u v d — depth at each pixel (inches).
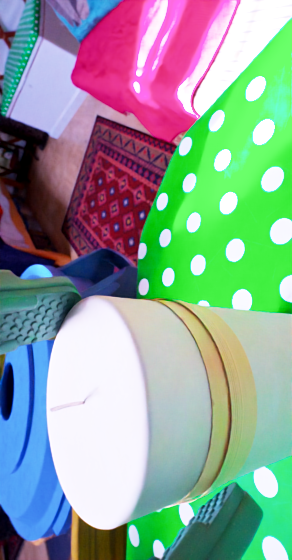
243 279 9.27
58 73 92.00
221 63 32.69
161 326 4.07
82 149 97.30
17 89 96.57
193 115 38.62
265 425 4.49
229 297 9.61
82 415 4.43
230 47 31.95
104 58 55.43
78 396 4.58
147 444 3.27
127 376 3.63
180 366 3.77
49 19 84.32
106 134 84.46
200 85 34.76
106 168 82.40
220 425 3.88
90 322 4.49
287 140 8.58
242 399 4.13
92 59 59.86
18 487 24.29
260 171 9.18
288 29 8.91
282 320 6.25
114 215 76.31
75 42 88.24
